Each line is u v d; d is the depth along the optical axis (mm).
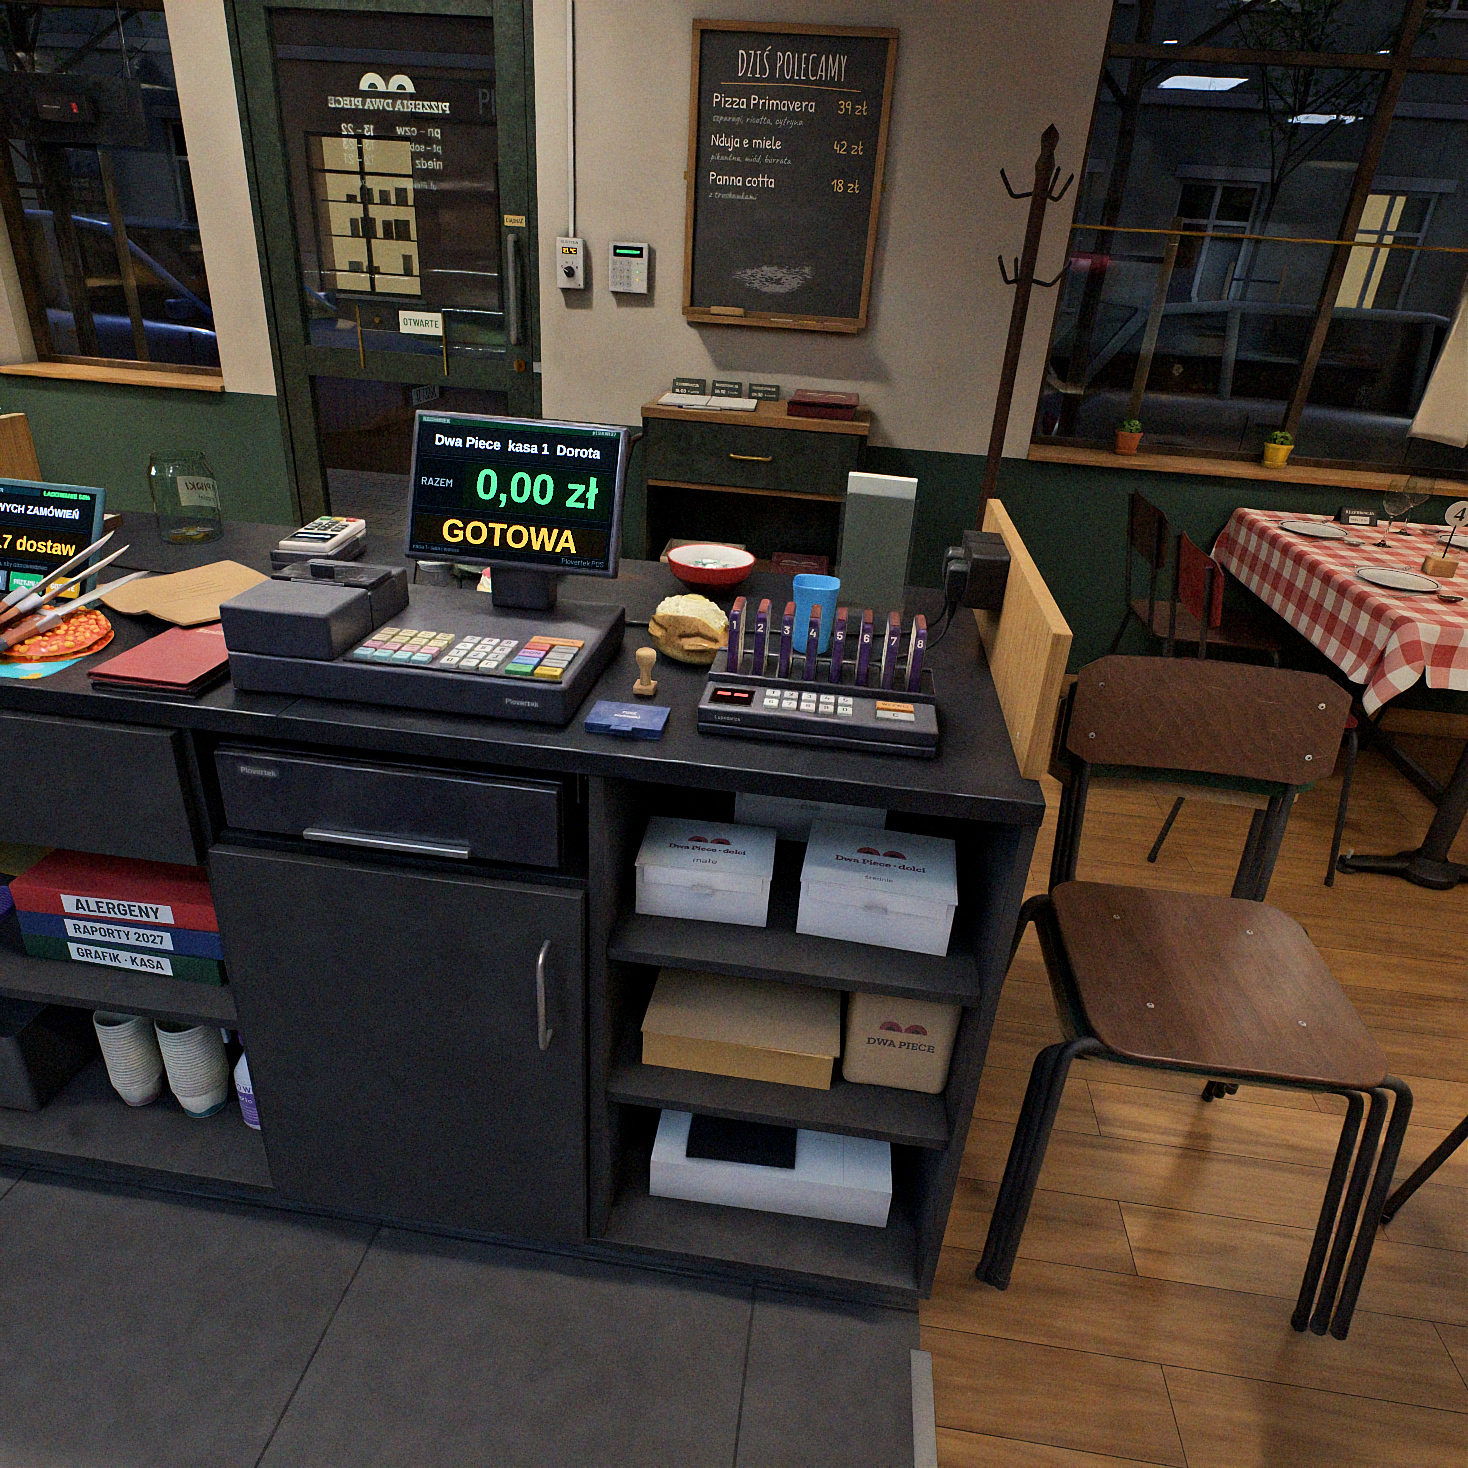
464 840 1135
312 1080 1334
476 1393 1340
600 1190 1383
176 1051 1502
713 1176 1469
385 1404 1320
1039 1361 1427
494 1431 1299
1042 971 2227
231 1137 1549
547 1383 1357
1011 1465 1300
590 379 3426
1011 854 1088
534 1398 1339
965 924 1296
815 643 1150
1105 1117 1850
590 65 3022
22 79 3309
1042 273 3108
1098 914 1523
